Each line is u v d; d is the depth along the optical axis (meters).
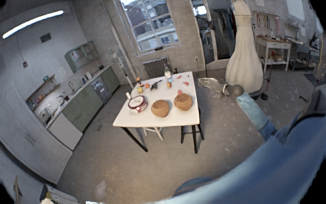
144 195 0.829
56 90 1.895
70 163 1.408
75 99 2.021
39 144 0.930
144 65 2.783
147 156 1.291
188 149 1.190
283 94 0.959
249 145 0.842
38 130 1.002
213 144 1.105
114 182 1.031
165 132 1.540
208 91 1.932
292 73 1.034
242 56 1.149
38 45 1.219
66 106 1.767
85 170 1.246
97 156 1.480
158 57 2.657
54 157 1.161
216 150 1.024
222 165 0.843
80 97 2.164
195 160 1.035
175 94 0.997
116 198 0.817
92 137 1.940
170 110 0.847
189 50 2.422
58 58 1.918
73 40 2.326
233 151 0.905
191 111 0.759
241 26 0.935
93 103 2.536
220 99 1.649
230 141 1.024
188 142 1.272
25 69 0.963
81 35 2.592
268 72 1.558
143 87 1.342
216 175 0.782
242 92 0.340
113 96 3.243
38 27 1.034
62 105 1.761
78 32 2.452
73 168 1.293
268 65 1.732
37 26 0.988
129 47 2.754
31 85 1.174
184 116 0.746
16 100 0.592
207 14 1.657
